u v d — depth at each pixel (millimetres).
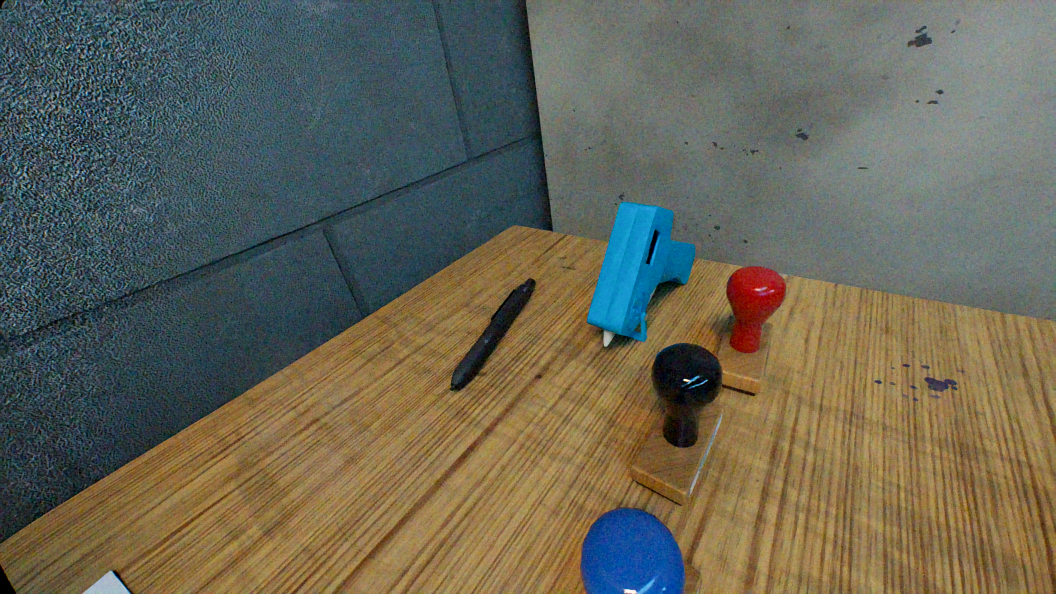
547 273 392
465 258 439
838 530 176
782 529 178
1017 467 192
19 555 207
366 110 391
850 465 199
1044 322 267
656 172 519
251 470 235
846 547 170
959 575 160
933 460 198
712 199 496
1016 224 361
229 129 309
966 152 355
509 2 508
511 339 312
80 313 270
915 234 402
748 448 212
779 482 196
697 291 339
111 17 253
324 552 191
